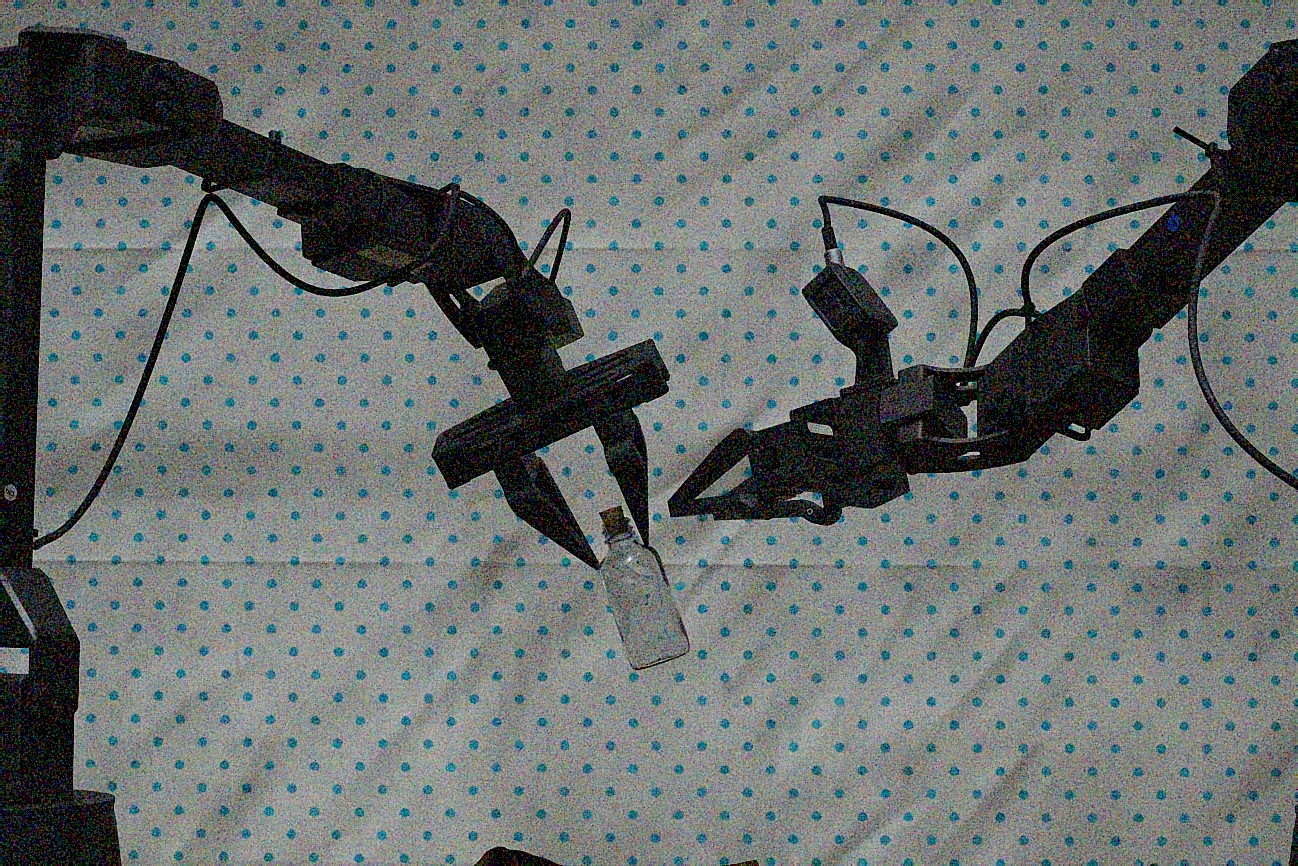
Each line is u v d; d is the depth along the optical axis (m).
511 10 1.948
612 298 1.931
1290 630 1.897
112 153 1.250
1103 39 1.931
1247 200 1.230
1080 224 1.249
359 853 1.910
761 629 1.911
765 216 1.931
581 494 1.922
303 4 1.954
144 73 1.181
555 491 1.520
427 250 1.395
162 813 1.917
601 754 1.908
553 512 1.494
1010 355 1.376
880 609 1.909
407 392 1.931
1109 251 1.920
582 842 1.905
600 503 1.921
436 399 1.930
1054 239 1.265
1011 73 1.932
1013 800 1.896
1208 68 1.927
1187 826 1.890
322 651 1.921
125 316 1.942
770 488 1.405
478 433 1.485
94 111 1.150
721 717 1.907
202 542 1.929
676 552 1.916
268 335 1.938
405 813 1.910
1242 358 1.912
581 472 1.923
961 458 1.392
